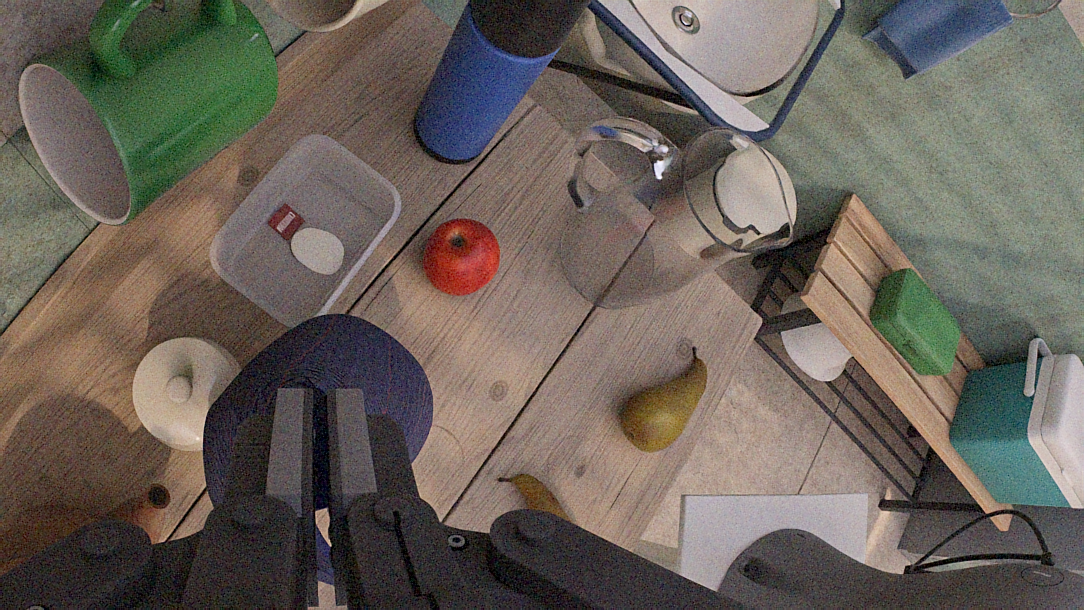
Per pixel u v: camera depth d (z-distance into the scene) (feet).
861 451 6.325
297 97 1.734
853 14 3.623
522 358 1.952
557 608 0.242
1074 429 3.952
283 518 0.247
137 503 1.175
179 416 1.321
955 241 4.500
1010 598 1.380
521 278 1.996
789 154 4.917
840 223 4.624
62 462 1.373
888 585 1.857
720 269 5.918
